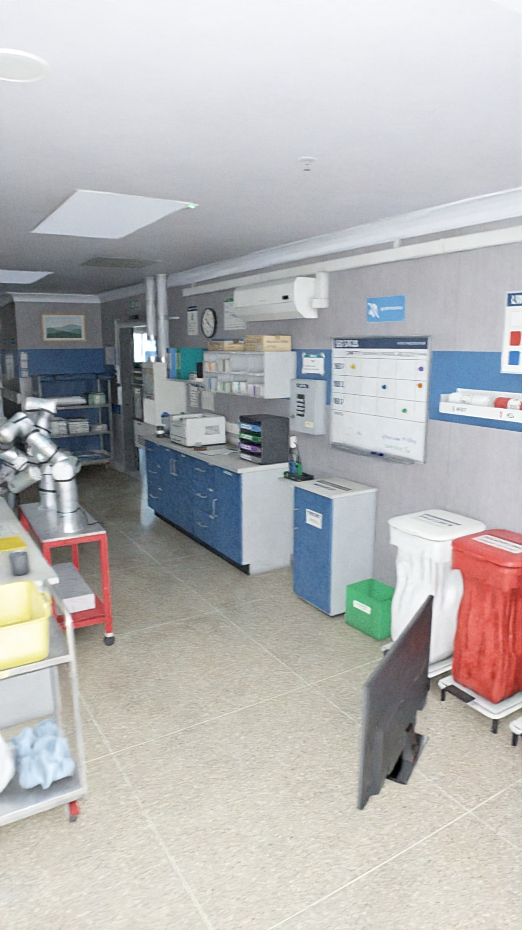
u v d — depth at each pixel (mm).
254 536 4789
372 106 1855
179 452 5597
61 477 3429
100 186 2802
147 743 2759
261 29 1386
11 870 2039
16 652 2025
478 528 3134
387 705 2393
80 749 2176
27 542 3356
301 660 3514
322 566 4016
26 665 2017
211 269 5695
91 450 9219
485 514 3302
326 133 2106
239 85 1704
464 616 2935
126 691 3186
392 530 3260
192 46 1467
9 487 3534
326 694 3163
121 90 1727
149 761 2635
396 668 2455
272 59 1541
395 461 3734
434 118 1946
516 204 2896
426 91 1732
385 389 3864
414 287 3572
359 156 2367
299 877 2032
